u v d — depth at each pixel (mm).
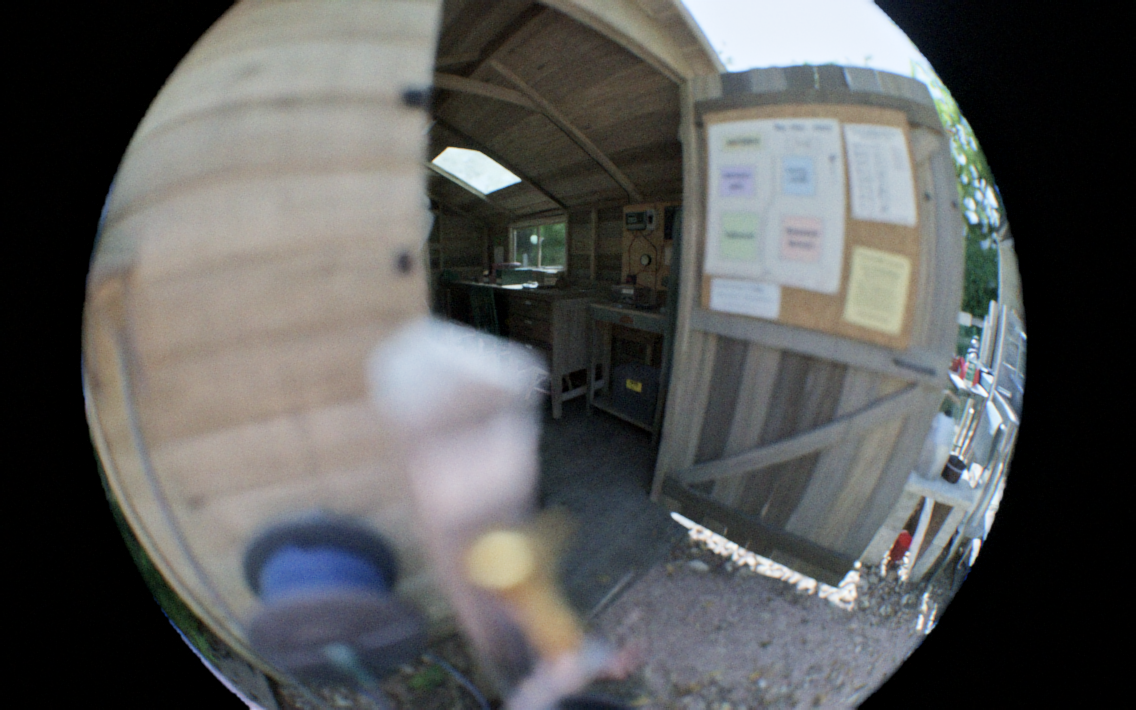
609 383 2467
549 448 1788
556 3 493
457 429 212
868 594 577
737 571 920
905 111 311
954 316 378
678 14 605
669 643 680
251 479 342
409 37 334
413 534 562
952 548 330
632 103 1130
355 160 363
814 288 691
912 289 466
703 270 948
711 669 556
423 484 205
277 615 206
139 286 176
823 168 582
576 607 840
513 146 1789
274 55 209
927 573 431
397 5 291
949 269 370
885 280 526
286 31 198
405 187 425
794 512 820
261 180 285
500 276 2480
